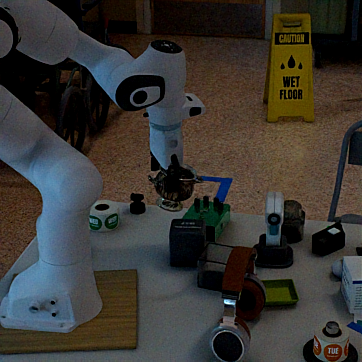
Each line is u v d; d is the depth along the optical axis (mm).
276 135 4568
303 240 2025
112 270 1896
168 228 2093
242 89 5287
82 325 1701
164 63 1680
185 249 1897
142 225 2110
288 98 4719
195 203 2096
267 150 4379
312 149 4381
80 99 4307
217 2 6320
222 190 3946
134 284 1840
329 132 4595
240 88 5305
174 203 1939
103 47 1728
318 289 1825
